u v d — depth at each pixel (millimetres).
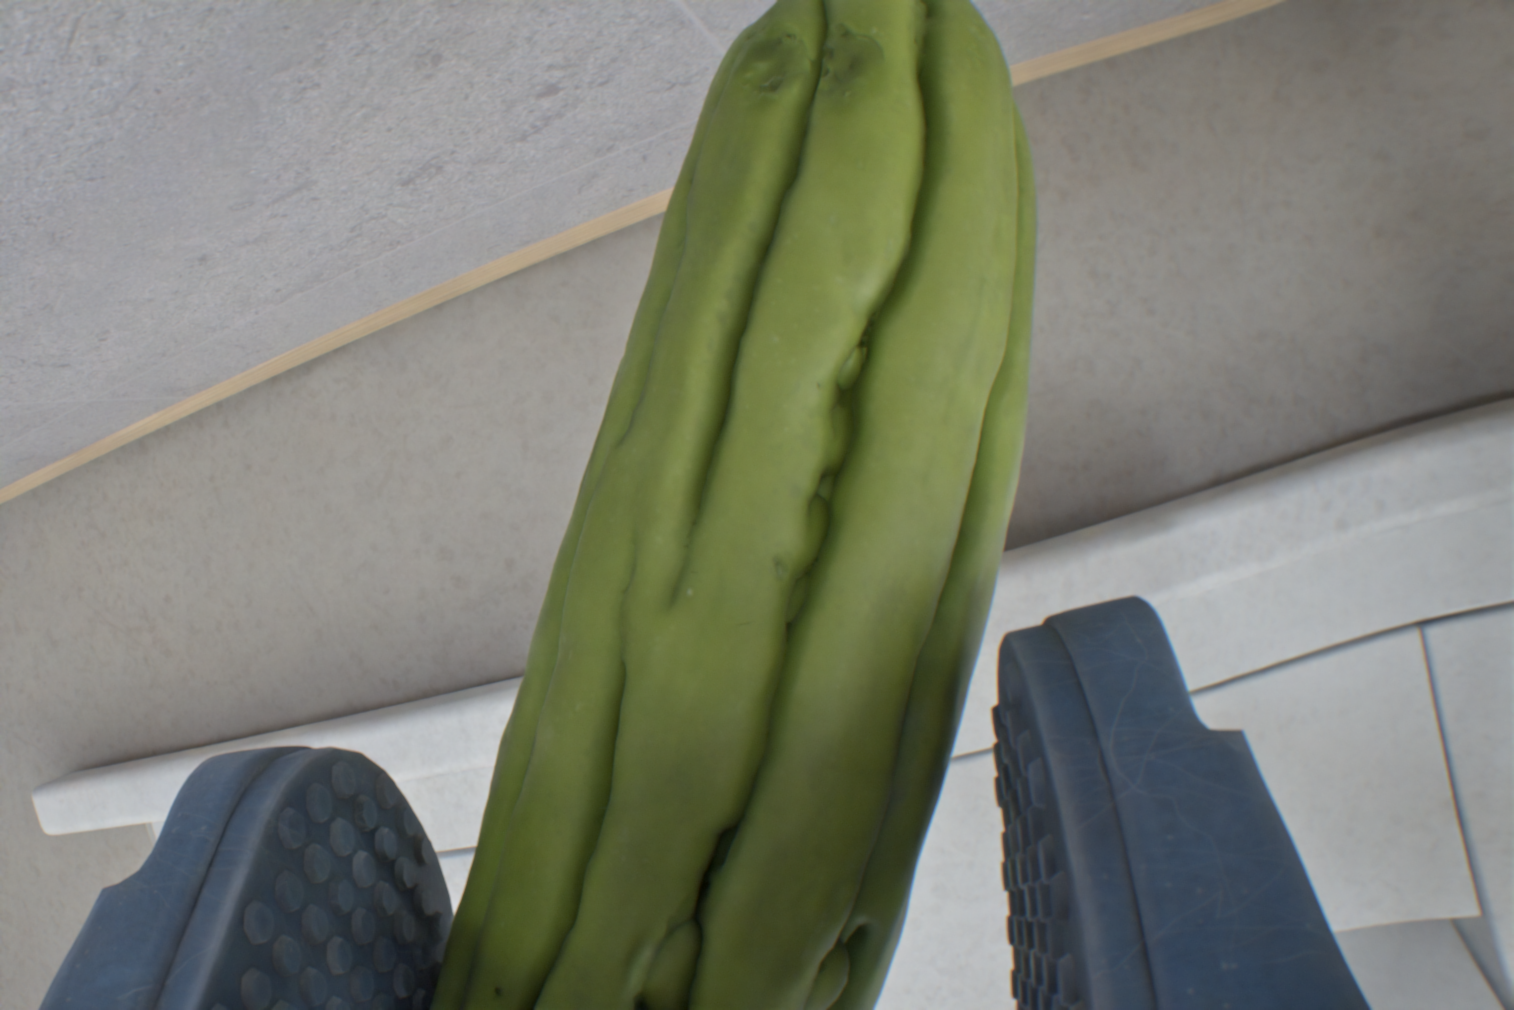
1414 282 236
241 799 80
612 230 350
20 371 306
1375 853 260
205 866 74
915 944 354
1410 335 238
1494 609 239
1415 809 253
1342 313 249
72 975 70
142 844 531
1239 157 260
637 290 375
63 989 69
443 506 424
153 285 270
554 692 79
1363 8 232
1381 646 256
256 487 467
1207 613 287
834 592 69
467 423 414
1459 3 222
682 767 71
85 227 218
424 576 432
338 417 443
